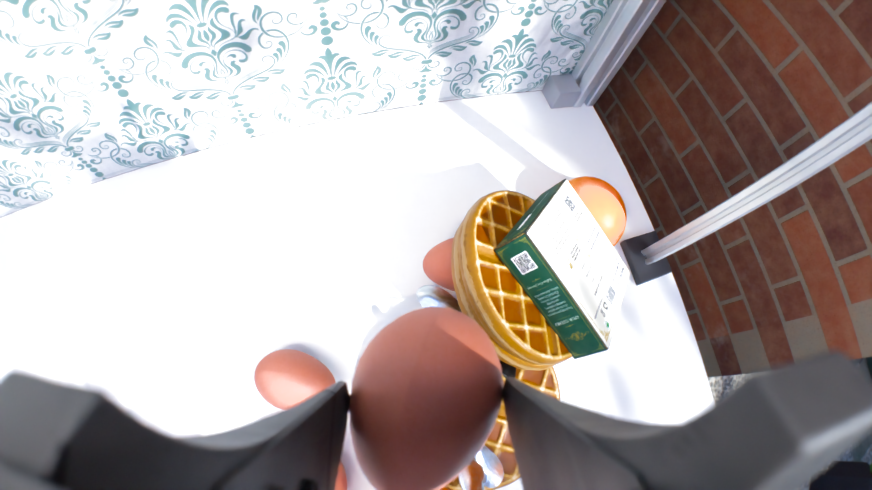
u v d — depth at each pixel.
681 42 0.634
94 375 0.331
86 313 0.353
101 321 0.354
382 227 0.433
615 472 0.054
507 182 0.471
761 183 0.261
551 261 0.302
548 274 0.302
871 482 0.748
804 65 0.405
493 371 0.132
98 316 0.355
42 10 0.192
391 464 0.114
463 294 0.317
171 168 0.430
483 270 0.307
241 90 0.378
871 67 0.298
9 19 0.179
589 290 0.321
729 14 0.504
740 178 0.599
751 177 0.573
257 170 0.442
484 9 0.368
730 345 0.693
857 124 0.164
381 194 0.447
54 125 0.300
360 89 0.440
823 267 0.455
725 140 0.610
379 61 0.405
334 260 0.413
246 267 0.399
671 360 0.411
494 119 0.505
